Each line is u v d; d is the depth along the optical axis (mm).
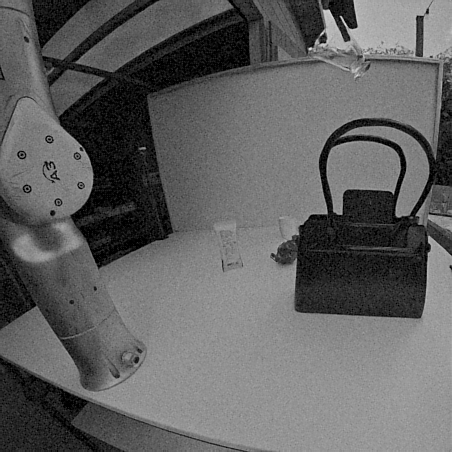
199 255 979
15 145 128
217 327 515
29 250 217
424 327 497
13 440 793
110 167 2502
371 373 392
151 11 857
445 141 4221
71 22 635
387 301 510
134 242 3228
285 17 1025
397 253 449
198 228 1470
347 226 447
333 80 901
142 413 315
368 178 1167
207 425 308
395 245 446
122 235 2680
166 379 380
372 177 1160
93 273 311
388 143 426
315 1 1055
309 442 290
